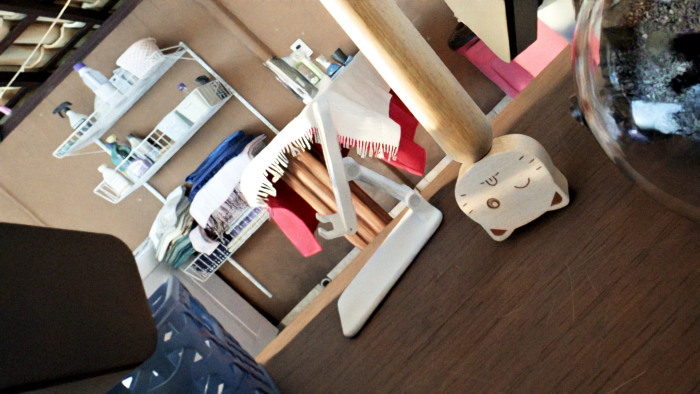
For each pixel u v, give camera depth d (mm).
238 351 336
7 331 54
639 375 147
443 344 234
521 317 206
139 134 2723
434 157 2816
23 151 2695
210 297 2571
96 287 70
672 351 144
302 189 1589
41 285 62
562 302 195
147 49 2454
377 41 230
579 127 297
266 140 2761
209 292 2588
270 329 2711
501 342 204
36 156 2700
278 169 1581
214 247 2431
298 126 1487
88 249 73
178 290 312
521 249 245
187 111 2448
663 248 176
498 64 2358
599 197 229
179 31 2706
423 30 2776
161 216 2513
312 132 1484
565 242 222
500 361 196
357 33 231
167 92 2719
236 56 2729
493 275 246
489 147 245
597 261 197
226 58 2726
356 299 342
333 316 368
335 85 1705
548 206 246
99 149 2715
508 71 2357
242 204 2483
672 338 148
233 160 2426
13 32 2449
